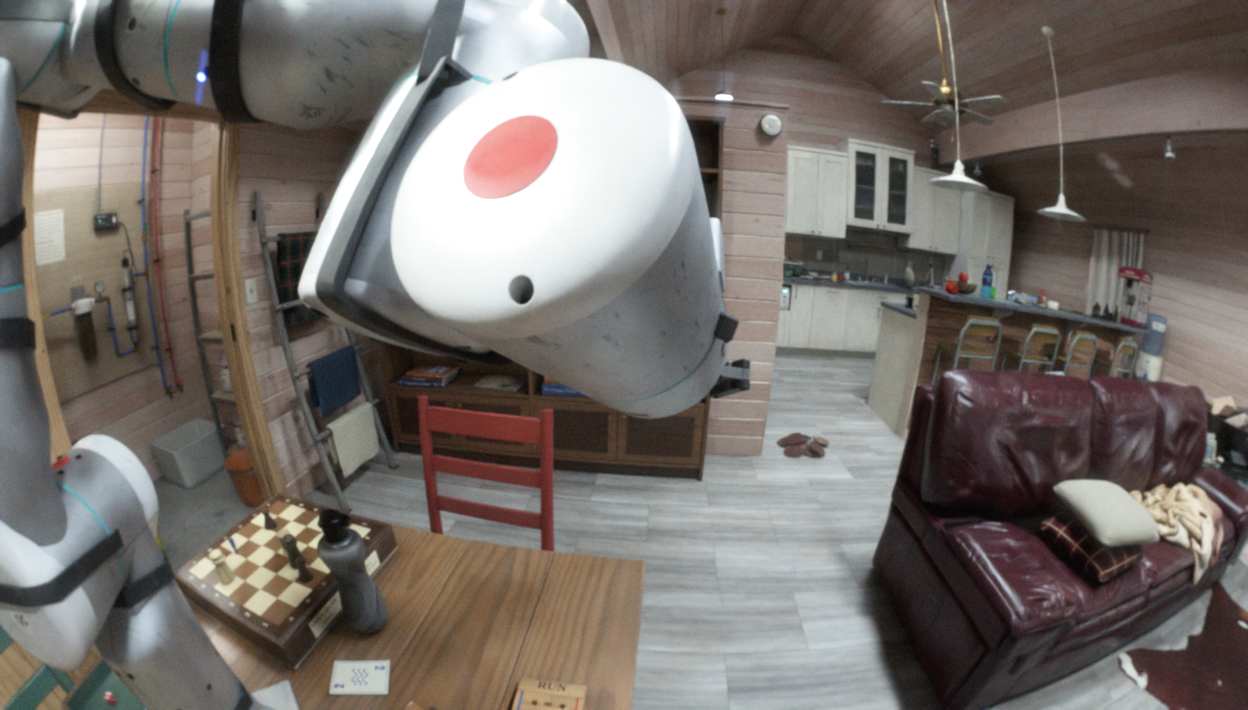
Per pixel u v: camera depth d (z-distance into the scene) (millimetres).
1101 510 767
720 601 1530
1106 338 2314
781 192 2214
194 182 1963
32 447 106
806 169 4606
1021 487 1098
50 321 1025
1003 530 979
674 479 2425
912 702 950
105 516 174
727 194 2256
